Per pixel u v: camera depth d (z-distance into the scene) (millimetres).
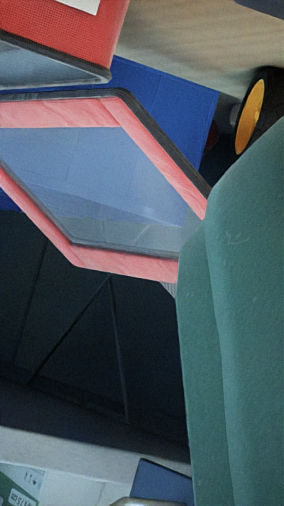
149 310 1439
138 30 793
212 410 57
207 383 59
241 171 67
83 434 1082
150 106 1056
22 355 1694
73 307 1604
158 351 1399
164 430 1350
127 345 1461
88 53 597
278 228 60
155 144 620
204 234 68
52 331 1637
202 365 60
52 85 657
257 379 53
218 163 1399
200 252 67
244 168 67
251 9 683
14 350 1722
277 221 60
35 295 1710
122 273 803
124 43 838
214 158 1409
